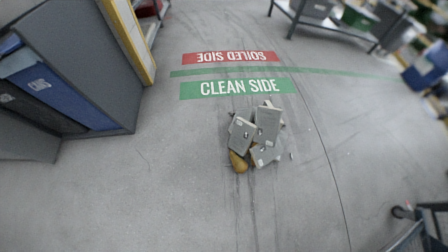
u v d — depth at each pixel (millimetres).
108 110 531
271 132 576
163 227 547
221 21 1446
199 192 633
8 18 244
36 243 388
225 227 561
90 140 724
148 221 554
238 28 1368
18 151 404
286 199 621
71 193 565
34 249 368
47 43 228
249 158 709
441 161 673
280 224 565
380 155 725
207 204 608
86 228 494
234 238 538
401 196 574
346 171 680
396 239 450
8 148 352
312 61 1158
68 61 310
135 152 709
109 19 468
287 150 742
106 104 518
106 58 507
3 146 328
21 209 452
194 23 1409
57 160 642
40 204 499
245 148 655
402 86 1184
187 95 896
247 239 536
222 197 625
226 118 825
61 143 698
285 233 544
